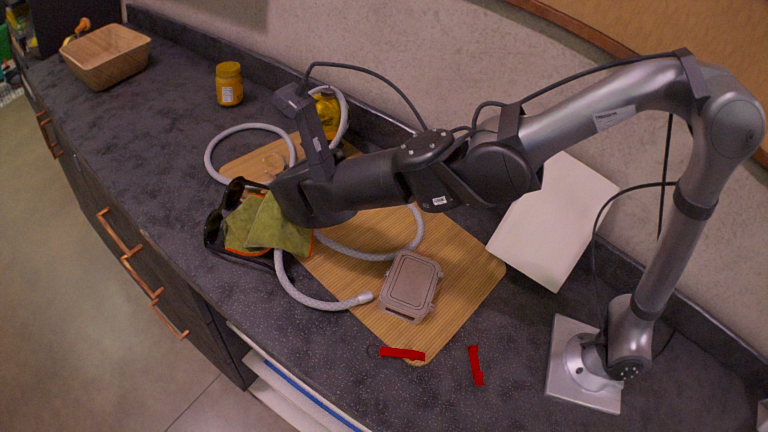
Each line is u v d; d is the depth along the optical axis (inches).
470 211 28.40
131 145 25.95
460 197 14.50
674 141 18.74
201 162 26.25
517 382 19.64
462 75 24.83
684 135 18.11
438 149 13.80
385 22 25.39
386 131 29.86
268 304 20.06
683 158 18.88
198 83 33.45
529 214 23.97
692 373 21.54
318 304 20.14
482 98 25.06
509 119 12.84
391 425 16.92
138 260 32.59
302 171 17.40
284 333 19.13
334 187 16.84
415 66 26.39
